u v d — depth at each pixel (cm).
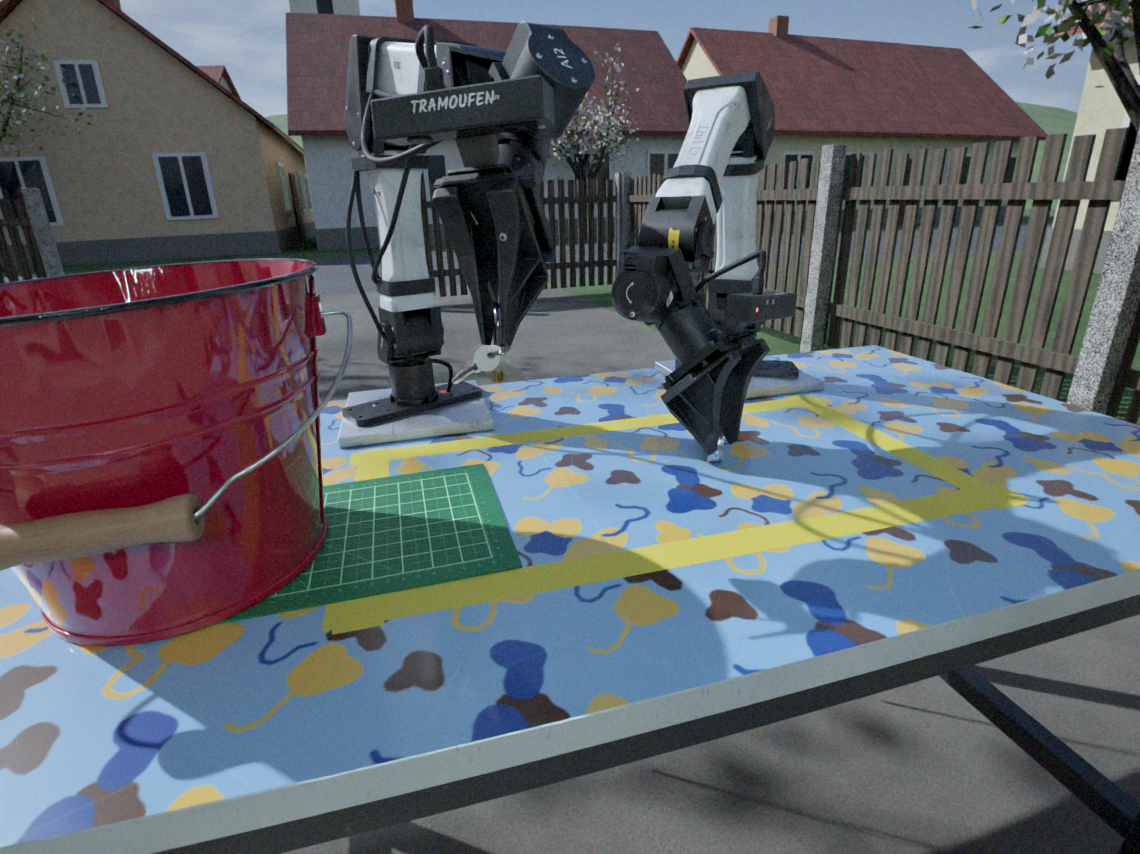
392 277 75.8
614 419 83.3
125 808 30.2
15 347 31.1
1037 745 89.4
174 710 36.4
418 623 43.8
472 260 44.8
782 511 57.8
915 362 106.9
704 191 66.2
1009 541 51.5
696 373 64.5
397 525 56.8
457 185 42.6
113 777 32.0
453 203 42.4
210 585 42.7
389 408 82.8
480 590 47.3
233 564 43.4
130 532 35.1
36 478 34.8
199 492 39.6
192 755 33.3
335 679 38.7
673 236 65.6
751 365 67.6
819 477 64.5
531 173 42.2
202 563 41.6
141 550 39.0
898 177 315.6
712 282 90.6
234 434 40.2
